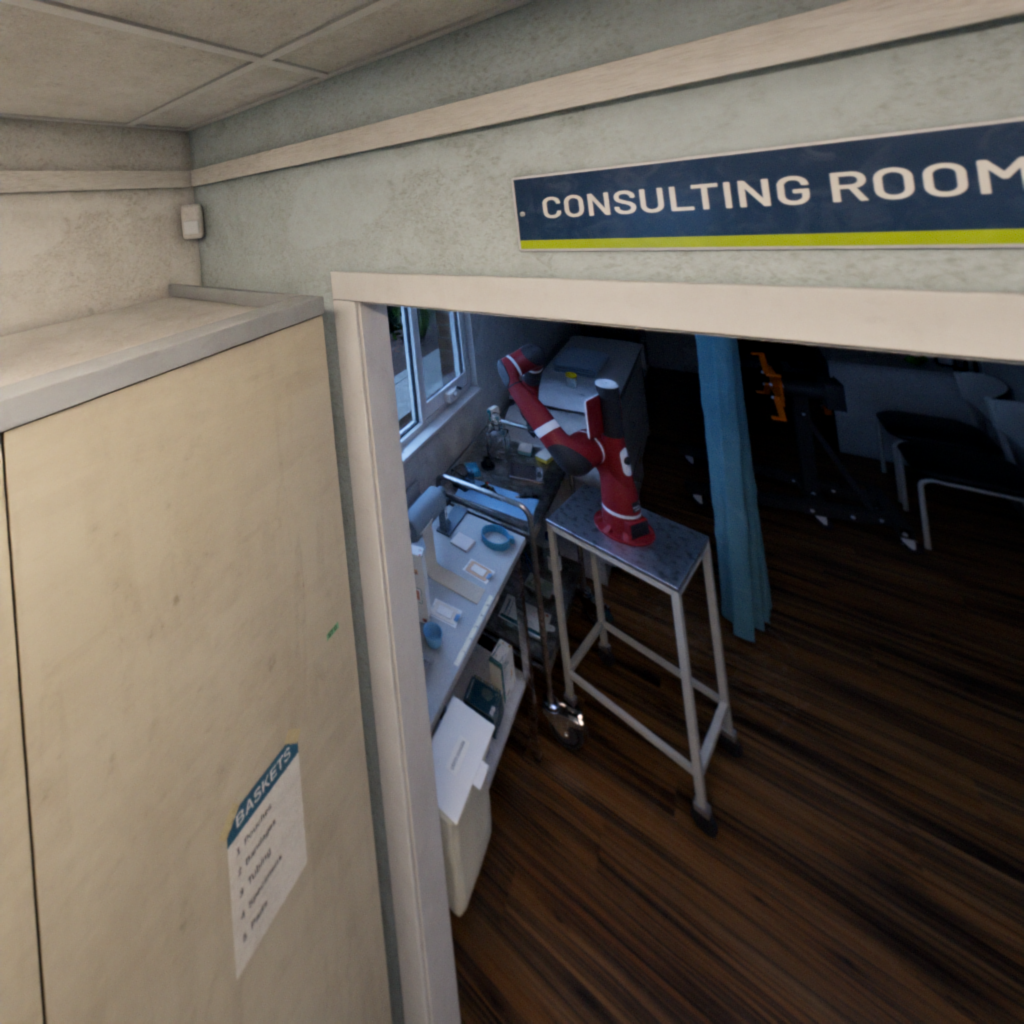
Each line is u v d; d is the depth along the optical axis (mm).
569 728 1775
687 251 562
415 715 940
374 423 932
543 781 1690
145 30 642
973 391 2843
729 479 1985
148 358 601
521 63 690
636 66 570
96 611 530
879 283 457
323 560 813
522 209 692
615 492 1797
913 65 437
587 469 1772
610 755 1747
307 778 738
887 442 3250
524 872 1470
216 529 658
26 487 491
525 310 691
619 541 1756
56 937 472
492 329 2990
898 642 2047
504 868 1483
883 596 2267
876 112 454
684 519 2902
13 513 480
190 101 1065
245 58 796
